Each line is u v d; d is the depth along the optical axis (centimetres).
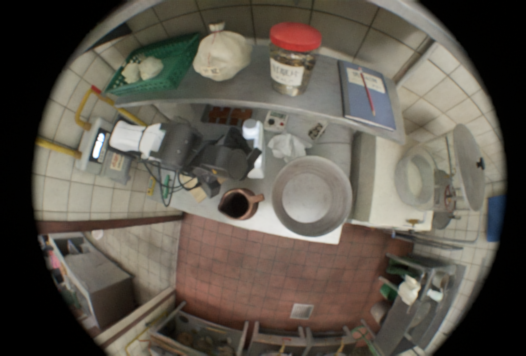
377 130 32.0
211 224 150.5
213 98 34.0
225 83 34.5
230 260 145.4
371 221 48.9
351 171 73.3
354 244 144.1
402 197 48.4
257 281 141.8
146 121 79.8
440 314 54.8
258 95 33.7
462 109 25.2
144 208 94.2
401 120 32.3
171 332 117.5
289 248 145.8
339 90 33.6
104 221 56.8
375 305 129.1
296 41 18.7
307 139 71.0
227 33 24.8
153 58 30.5
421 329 63.6
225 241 148.0
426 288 66.6
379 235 144.1
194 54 34.6
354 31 24.3
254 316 135.7
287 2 20.8
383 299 131.8
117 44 26.3
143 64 29.3
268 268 143.6
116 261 144.9
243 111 73.4
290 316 134.8
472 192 18.1
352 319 130.2
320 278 140.4
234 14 25.6
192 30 30.2
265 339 105.7
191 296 139.6
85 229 42.7
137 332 64.4
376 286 135.5
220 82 34.6
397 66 28.8
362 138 65.2
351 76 32.7
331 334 119.6
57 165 25.6
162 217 116.4
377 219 48.9
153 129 23.1
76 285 61.8
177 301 138.3
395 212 49.0
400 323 71.6
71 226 33.7
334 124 71.8
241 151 27.4
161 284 141.4
